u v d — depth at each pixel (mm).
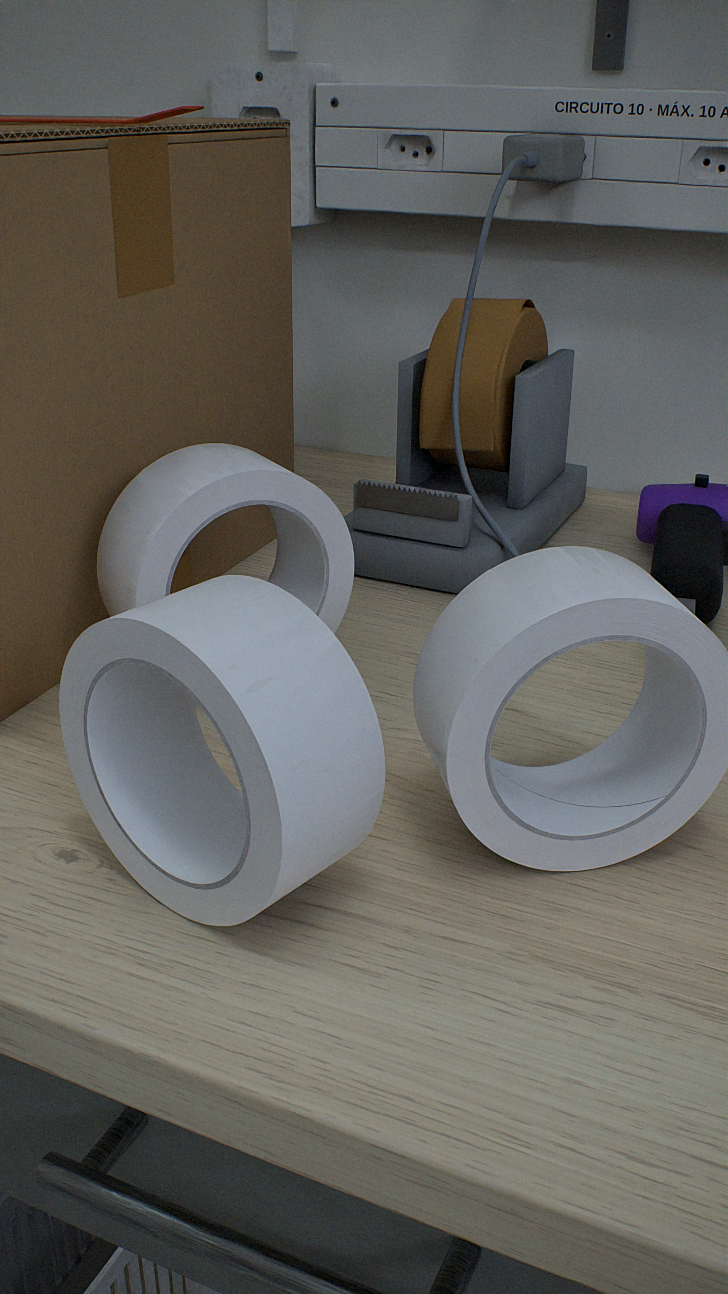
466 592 420
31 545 517
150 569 494
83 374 528
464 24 761
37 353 496
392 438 900
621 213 729
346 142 784
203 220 593
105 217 520
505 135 740
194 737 438
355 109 773
